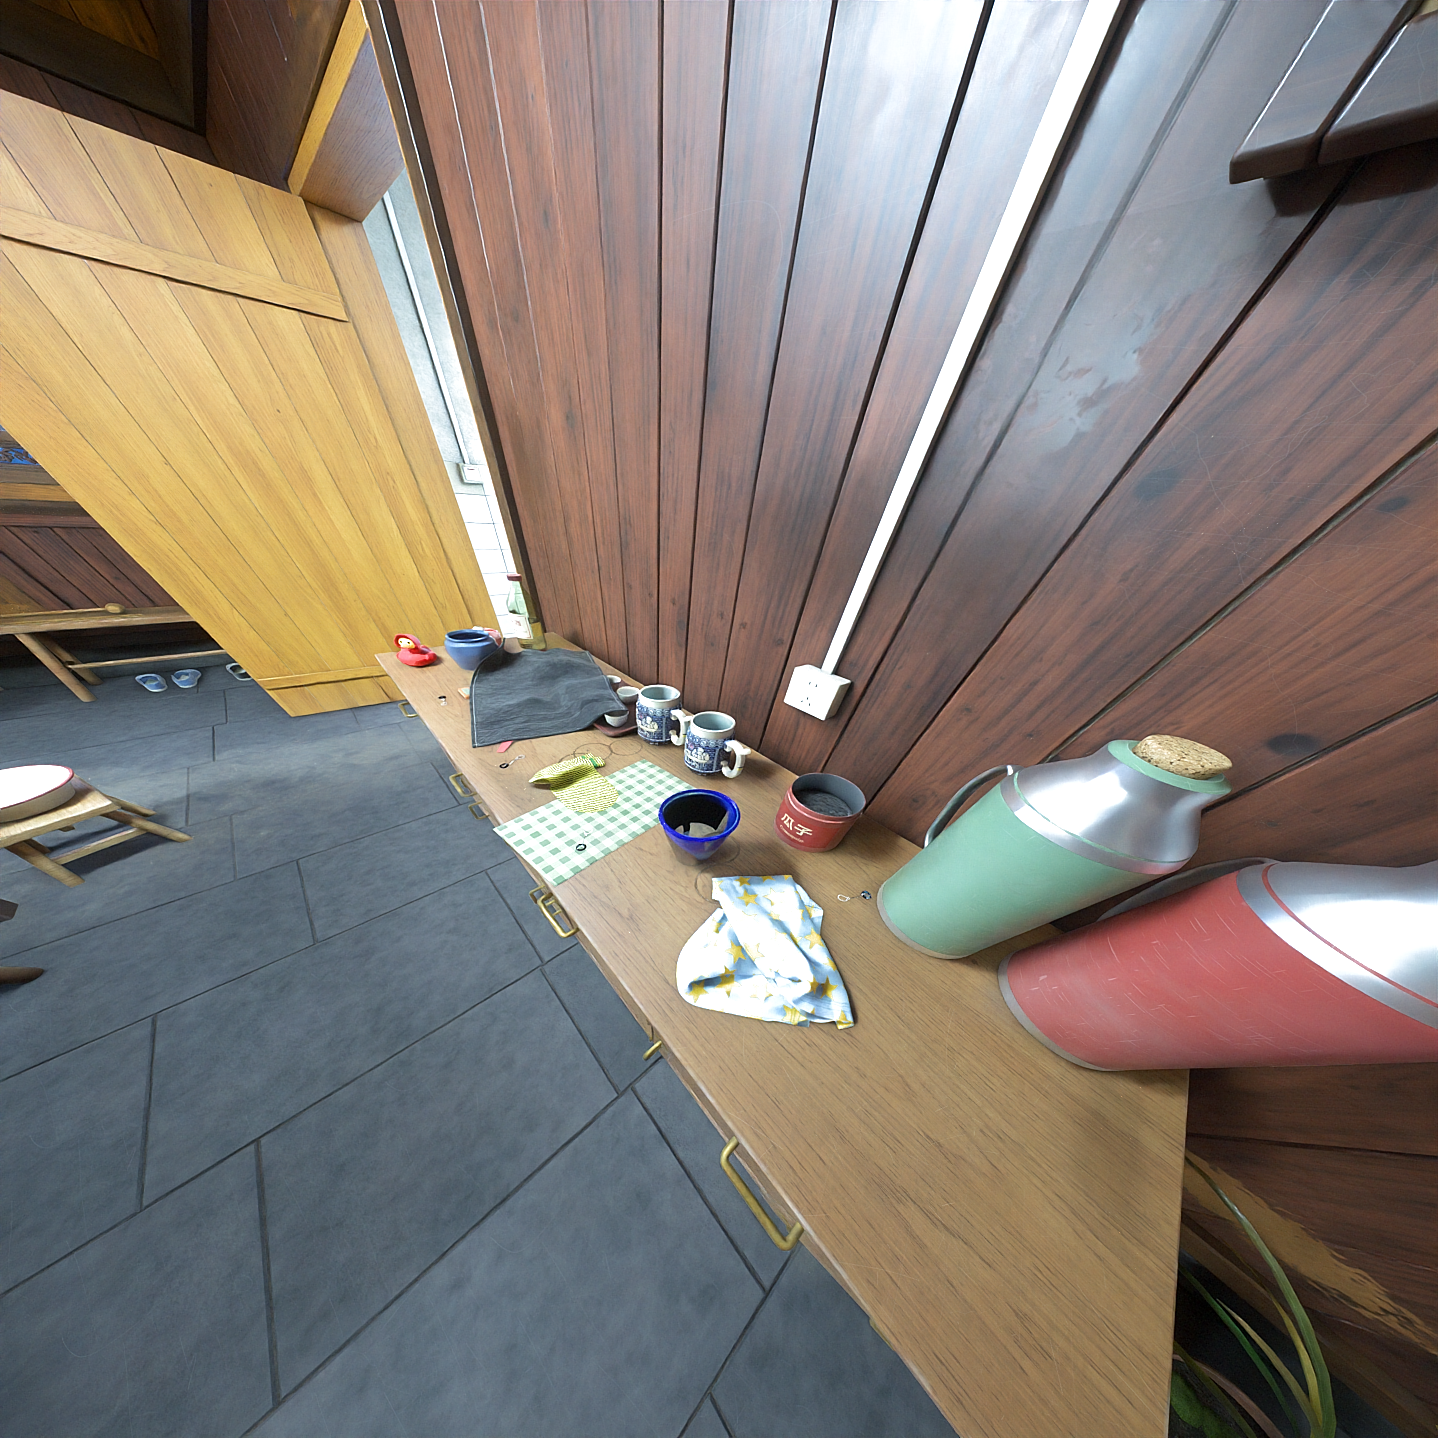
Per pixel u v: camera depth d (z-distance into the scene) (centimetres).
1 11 111.0
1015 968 43.2
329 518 152.2
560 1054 92.4
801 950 44.3
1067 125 25.6
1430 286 21.2
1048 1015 38.2
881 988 42.9
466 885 126.4
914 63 29.2
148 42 124.5
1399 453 23.8
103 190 94.1
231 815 140.5
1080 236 27.8
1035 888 32.1
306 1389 56.8
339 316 122.5
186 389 117.5
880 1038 38.9
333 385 131.5
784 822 57.3
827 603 55.9
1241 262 24.4
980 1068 37.6
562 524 95.9
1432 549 24.5
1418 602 25.6
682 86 39.2
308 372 127.1
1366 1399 54.5
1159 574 32.8
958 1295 26.5
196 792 147.2
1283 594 29.1
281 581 156.8
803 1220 28.6
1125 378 29.4
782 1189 29.7
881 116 31.4
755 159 38.1
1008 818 32.1
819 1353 63.3
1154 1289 27.6
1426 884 21.4
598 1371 60.2
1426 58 17.1
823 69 32.4
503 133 55.7
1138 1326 26.2
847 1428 58.4
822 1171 30.7
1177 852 26.7
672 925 46.6
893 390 39.2
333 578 164.8
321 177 98.6
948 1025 40.5
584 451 76.9
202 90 118.9
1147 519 31.8
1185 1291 72.6
